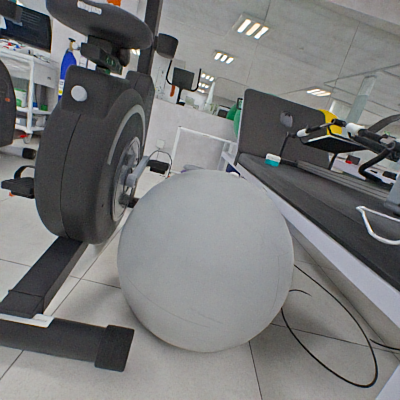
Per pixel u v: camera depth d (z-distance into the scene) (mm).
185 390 575
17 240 933
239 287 477
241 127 1696
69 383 524
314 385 682
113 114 652
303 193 686
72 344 538
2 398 469
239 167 1470
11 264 806
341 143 1133
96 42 619
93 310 722
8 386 490
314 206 613
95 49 582
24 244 922
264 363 707
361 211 493
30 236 979
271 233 533
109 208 812
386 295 370
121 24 554
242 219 512
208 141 2861
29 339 527
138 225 554
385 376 785
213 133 2835
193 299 473
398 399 319
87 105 619
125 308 762
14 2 1370
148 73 1117
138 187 1995
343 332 939
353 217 489
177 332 511
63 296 740
